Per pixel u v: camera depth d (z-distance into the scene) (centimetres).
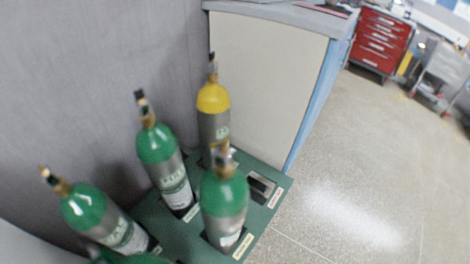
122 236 40.0
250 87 65.4
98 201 32.3
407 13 151.3
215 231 42.6
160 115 66.1
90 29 32.3
